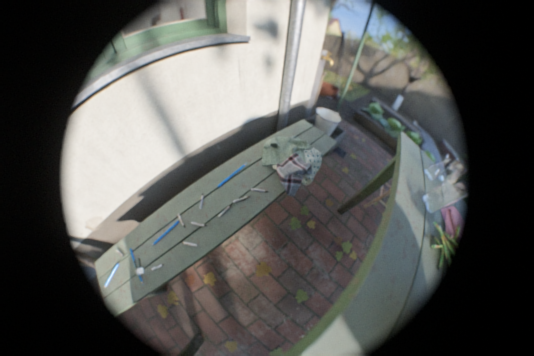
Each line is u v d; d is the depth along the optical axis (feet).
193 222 1.483
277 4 1.096
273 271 2.371
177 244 1.346
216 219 1.566
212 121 2.259
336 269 2.346
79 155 0.691
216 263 2.385
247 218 1.602
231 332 1.511
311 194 3.436
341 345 0.240
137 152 1.479
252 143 3.612
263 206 1.701
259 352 1.254
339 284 2.132
